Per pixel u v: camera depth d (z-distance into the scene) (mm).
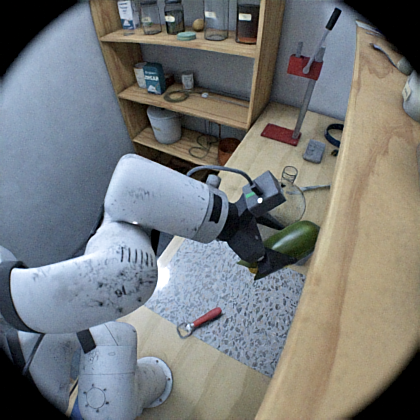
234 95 1401
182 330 603
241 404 495
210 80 1420
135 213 220
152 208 221
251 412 483
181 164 2081
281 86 1234
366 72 358
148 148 2014
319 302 136
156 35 1081
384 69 379
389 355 114
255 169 969
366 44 488
